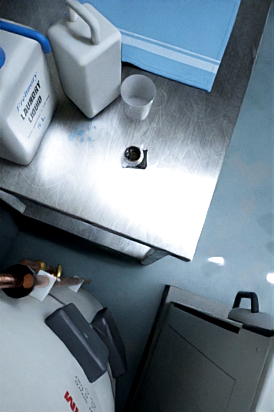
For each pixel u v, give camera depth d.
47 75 0.606
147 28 0.784
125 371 0.762
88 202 0.689
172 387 0.886
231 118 0.749
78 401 0.354
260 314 0.827
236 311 0.915
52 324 0.464
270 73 1.822
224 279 1.562
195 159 0.723
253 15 0.817
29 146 0.644
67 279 0.807
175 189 0.705
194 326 0.902
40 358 0.341
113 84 0.661
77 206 0.685
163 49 0.774
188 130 0.737
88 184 0.697
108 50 0.553
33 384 0.278
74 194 0.691
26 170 0.696
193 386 0.720
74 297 0.932
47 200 0.685
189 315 0.999
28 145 0.638
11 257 1.530
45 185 0.691
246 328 0.575
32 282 0.492
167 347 1.123
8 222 1.407
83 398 0.380
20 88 0.527
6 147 0.593
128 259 1.558
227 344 0.631
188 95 0.755
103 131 0.725
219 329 0.704
